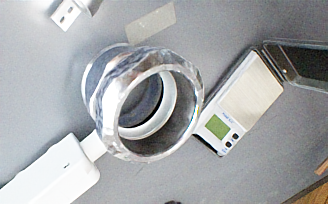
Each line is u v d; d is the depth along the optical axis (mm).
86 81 222
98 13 208
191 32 240
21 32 197
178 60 170
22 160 245
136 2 213
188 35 240
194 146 305
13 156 240
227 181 352
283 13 262
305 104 332
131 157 190
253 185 375
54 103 230
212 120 281
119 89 166
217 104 273
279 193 405
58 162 221
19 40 199
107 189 293
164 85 213
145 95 247
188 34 240
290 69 275
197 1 229
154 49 170
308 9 269
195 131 279
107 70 189
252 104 284
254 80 270
